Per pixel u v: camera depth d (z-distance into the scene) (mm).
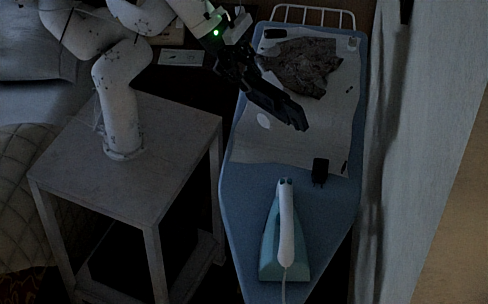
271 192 1677
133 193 1768
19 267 1923
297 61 1988
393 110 1629
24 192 2014
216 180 2131
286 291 1480
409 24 1481
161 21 1502
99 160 1849
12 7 2499
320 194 1673
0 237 1888
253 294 1475
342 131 1823
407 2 1440
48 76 2332
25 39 2365
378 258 1562
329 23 2686
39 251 2048
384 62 2002
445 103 961
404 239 1200
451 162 872
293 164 1741
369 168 2115
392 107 1658
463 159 812
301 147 1783
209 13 1492
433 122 1046
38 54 2335
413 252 1083
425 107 1142
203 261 2297
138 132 1834
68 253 2333
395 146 1508
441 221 900
